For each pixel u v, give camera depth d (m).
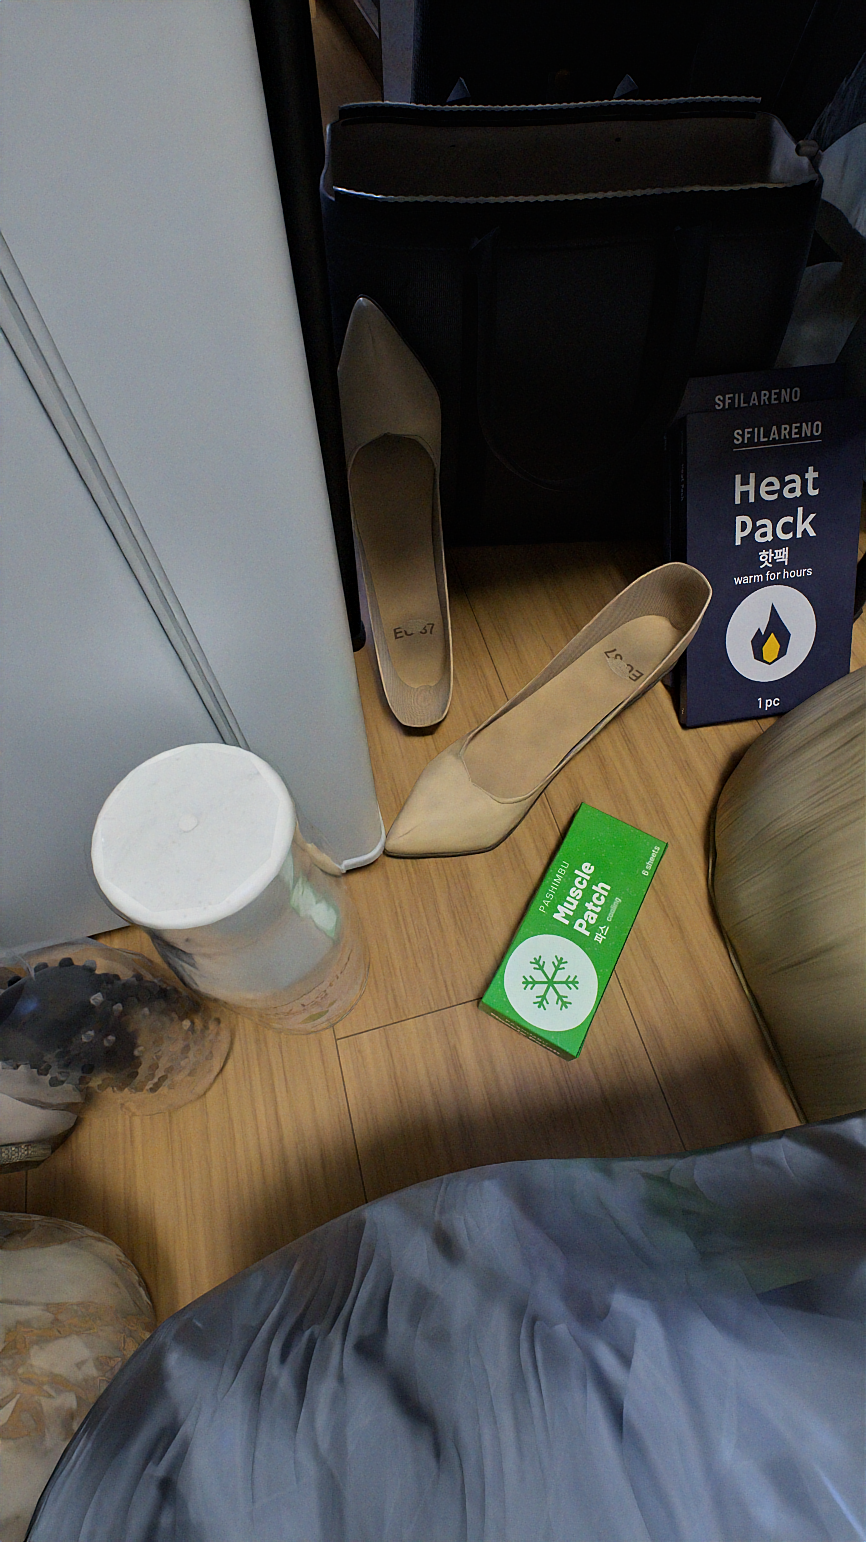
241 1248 0.351
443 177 0.517
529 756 0.467
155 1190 0.363
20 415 0.139
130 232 0.118
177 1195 0.362
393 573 0.481
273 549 0.187
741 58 0.699
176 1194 0.362
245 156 0.116
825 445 0.450
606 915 0.406
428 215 0.398
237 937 0.221
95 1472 0.143
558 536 0.582
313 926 0.258
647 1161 0.192
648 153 0.507
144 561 0.184
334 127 0.456
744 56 0.695
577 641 0.446
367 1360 0.141
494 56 0.560
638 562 0.586
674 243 0.407
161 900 0.203
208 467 0.161
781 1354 0.116
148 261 0.122
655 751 0.495
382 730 0.503
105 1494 0.138
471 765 0.478
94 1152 0.371
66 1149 0.372
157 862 0.209
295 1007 0.307
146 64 0.101
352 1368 0.141
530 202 0.396
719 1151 0.192
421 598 0.484
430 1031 0.402
